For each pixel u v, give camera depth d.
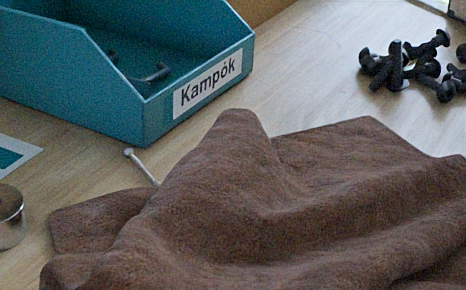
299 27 0.711
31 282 0.381
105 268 0.327
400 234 0.397
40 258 0.399
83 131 0.520
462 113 0.577
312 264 0.362
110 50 0.618
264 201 0.410
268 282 0.343
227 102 0.568
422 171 0.447
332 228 0.400
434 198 0.445
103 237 0.412
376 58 0.621
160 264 0.339
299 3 0.771
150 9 0.635
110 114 0.502
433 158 0.468
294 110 0.563
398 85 0.598
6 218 0.394
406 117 0.564
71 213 0.426
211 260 0.373
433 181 0.449
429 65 0.622
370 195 0.417
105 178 0.470
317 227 0.396
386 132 0.533
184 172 0.417
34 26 0.504
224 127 0.466
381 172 0.475
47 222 0.427
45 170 0.474
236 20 0.597
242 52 0.586
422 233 0.396
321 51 0.664
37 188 0.456
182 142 0.514
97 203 0.432
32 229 0.420
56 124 0.526
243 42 0.582
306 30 0.705
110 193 0.439
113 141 0.510
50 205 0.442
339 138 0.522
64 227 0.416
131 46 0.641
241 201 0.400
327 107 0.571
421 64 0.634
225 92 0.583
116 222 0.420
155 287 0.321
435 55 0.654
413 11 0.776
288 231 0.391
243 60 0.592
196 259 0.370
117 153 0.497
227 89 0.587
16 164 0.477
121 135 0.505
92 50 0.486
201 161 0.426
